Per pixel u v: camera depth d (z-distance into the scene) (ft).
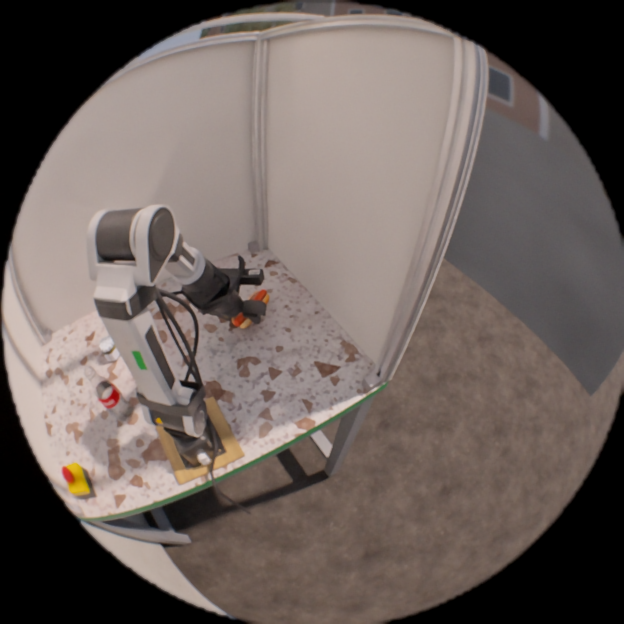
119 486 1.377
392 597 2.610
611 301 3.929
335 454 3.345
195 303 1.674
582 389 5.210
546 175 4.534
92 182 1.669
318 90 1.501
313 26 1.061
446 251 8.170
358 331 2.257
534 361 5.865
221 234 2.814
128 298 0.833
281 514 3.706
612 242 3.365
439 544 3.293
